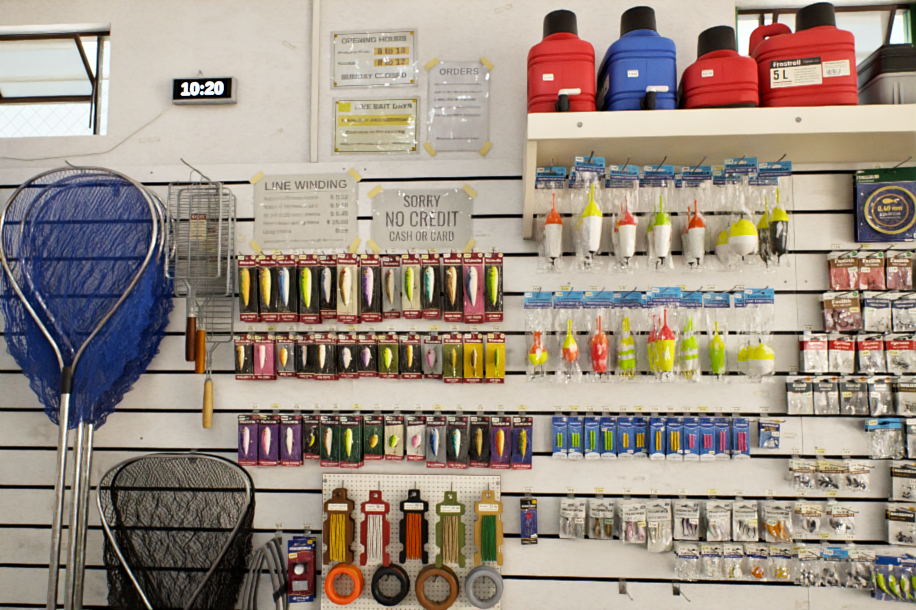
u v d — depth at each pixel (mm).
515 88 1709
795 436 1577
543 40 1481
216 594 1553
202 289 1705
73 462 1559
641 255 1634
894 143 1462
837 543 1554
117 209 1649
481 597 1580
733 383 1596
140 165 1763
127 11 1800
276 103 1750
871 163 1613
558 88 1437
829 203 1613
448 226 1672
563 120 1369
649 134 1355
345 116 1733
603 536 1555
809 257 1606
